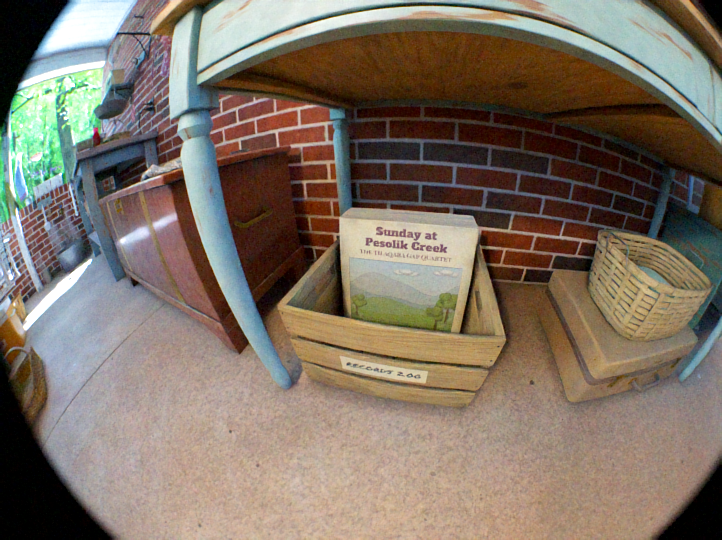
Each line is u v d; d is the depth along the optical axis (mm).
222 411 346
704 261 232
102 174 921
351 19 116
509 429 328
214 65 146
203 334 547
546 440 278
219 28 122
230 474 218
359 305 578
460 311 521
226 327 468
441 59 223
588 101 229
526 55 157
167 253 403
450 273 499
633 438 168
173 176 295
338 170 677
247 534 111
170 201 315
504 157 610
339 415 390
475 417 370
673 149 198
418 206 751
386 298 554
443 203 727
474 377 332
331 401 420
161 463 161
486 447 303
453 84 345
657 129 168
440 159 664
